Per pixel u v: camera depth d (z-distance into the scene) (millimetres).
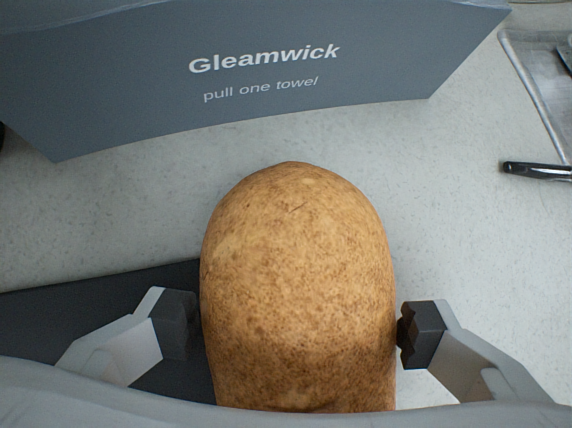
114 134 140
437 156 179
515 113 208
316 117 173
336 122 174
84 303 124
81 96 105
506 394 53
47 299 120
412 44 129
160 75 112
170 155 154
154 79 113
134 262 137
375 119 179
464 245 165
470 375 68
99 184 144
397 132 179
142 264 138
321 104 170
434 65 151
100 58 91
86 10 75
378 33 118
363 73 148
